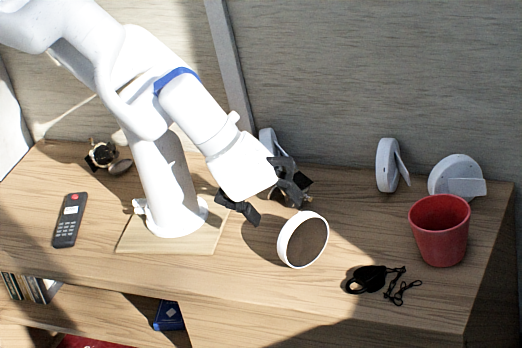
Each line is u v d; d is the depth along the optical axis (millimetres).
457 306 1768
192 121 1747
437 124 1994
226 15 2014
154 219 2068
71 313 2291
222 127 1768
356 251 1930
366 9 1898
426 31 1877
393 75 1964
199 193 2150
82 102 2334
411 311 1780
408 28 1888
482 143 1980
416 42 1900
